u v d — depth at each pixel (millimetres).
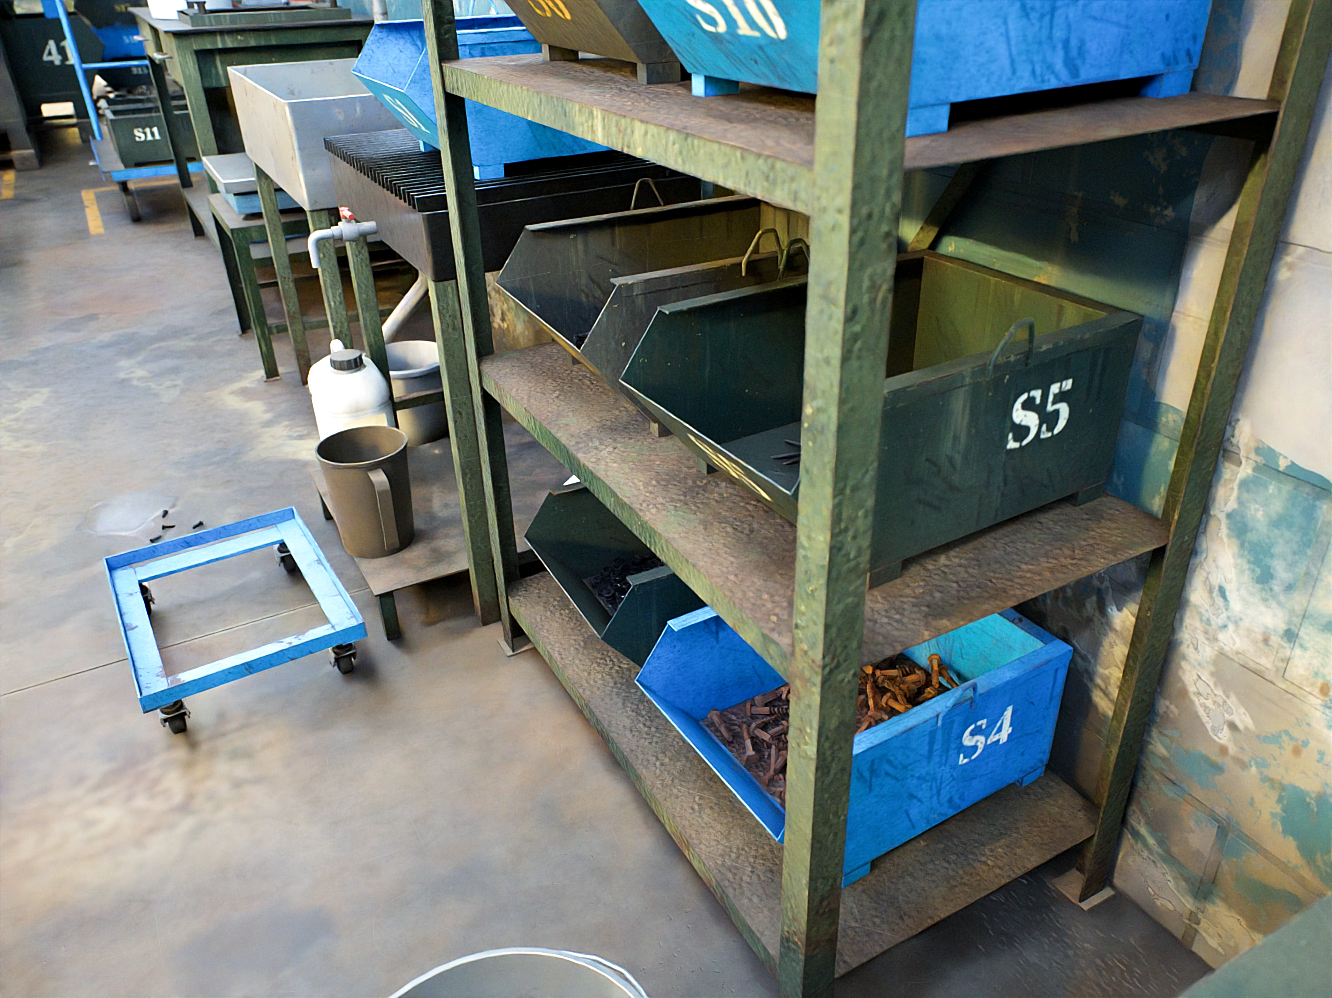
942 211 1197
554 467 2070
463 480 1628
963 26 722
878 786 1076
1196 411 965
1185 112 796
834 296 665
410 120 1587
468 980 894
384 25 1619
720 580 951
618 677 1452
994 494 971
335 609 1658
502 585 1638
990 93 760
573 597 1425
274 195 2523
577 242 1385
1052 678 1176
